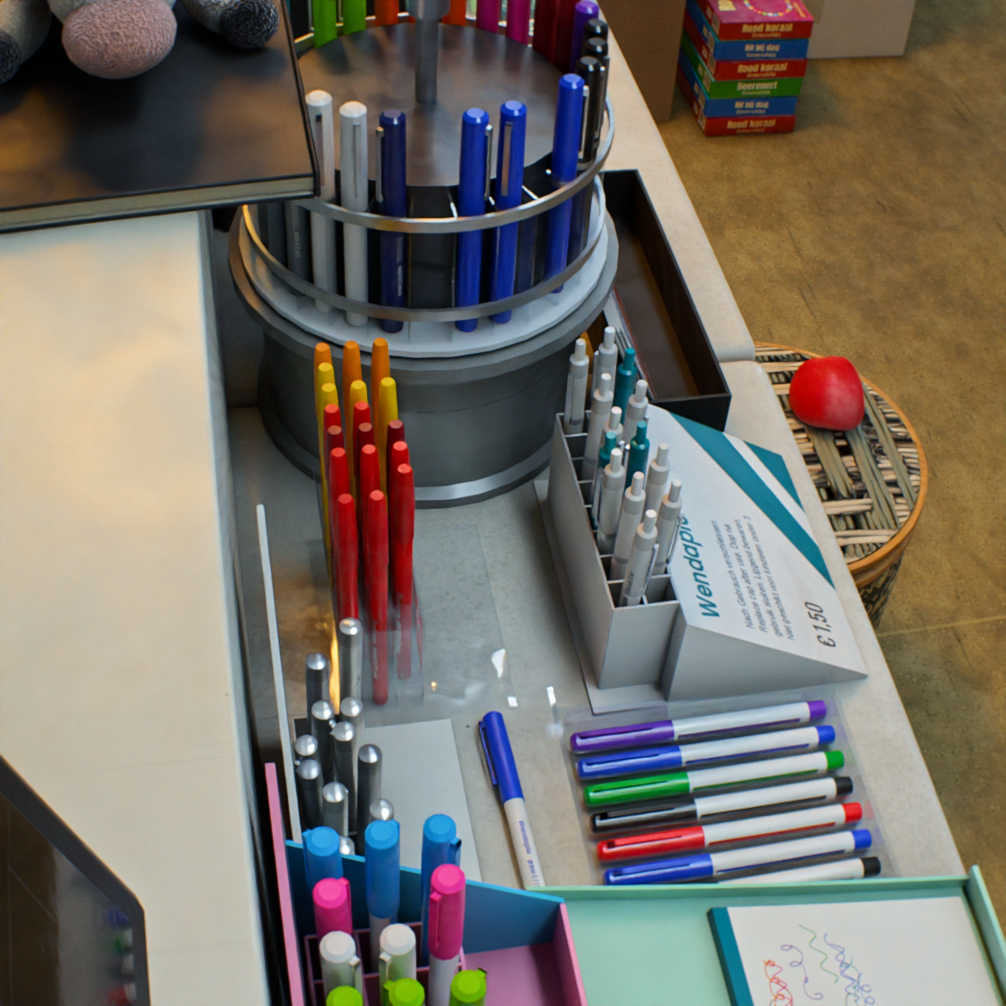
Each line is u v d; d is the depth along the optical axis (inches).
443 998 21.64
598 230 33.03
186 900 14.43
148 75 23.13
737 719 31.31
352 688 27.83
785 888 27.10
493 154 30.49
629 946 25.57
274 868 29.40
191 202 21.54
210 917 14.31
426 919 21.35
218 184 21.24
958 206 110.92
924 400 96.55
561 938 23.43
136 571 17.14
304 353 32.45
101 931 10.59
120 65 21.01
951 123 118.62
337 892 18.83
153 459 18.30
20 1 22.88
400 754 31.10
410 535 28.70
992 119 119.43
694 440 34.88
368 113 31.41
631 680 32.16
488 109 31.59
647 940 25.76
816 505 36.08
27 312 20.06
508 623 33.53
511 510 35.73
